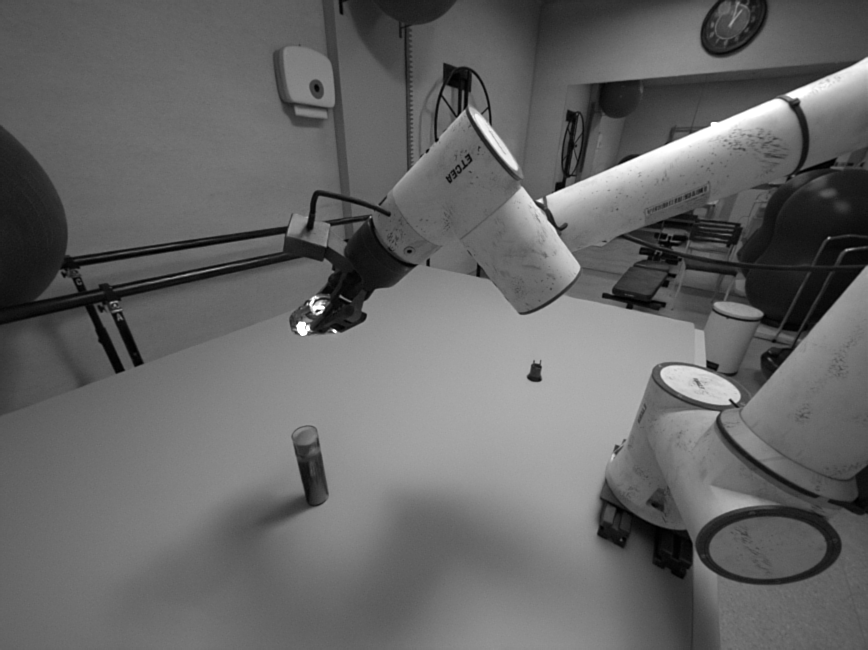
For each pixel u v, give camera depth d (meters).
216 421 0.759
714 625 0.439
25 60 1.135
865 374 0.266
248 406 0.807
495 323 1.249
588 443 0.722
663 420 0.458
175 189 1.566
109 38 1.272
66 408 0.785
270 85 1.759
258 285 2.008
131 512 0.560
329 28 1.874
